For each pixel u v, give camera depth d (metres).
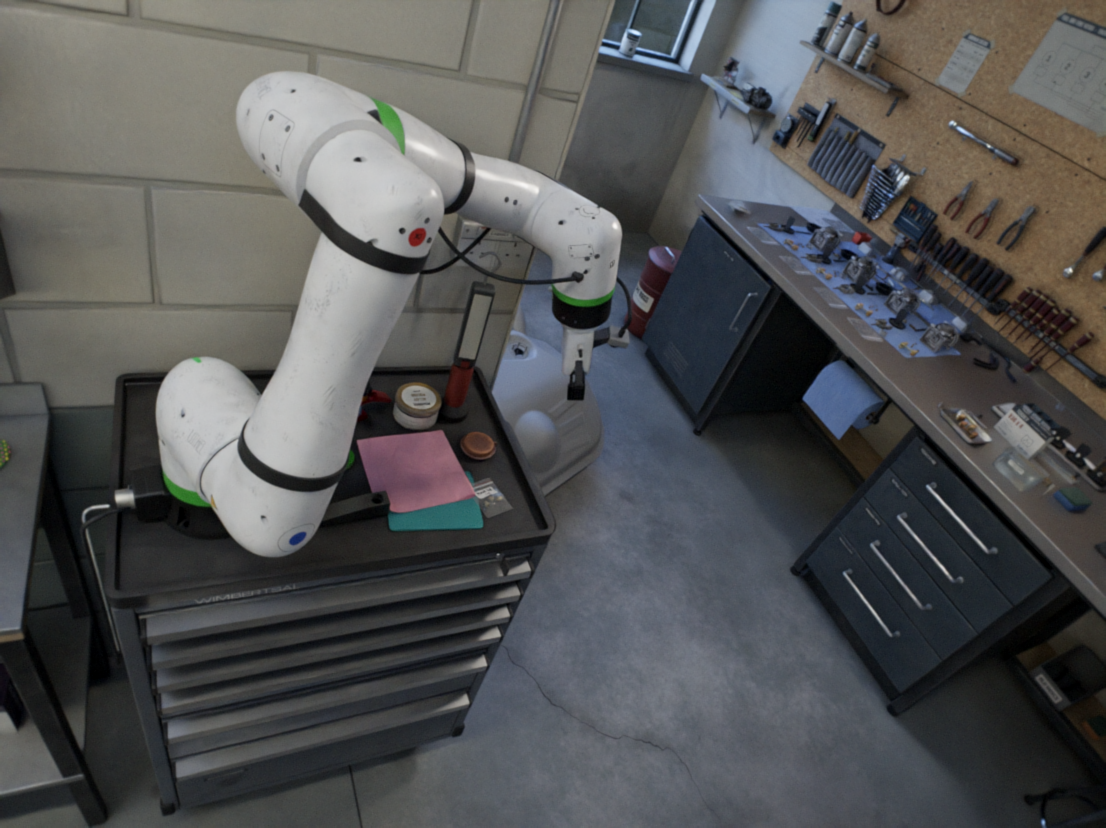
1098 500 2.050
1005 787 2.248
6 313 1.036
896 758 2.213
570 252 1.005
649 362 3.555
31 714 1.092
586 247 0.990
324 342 0.688
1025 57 2.527
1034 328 2.549
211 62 0.909
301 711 1.234
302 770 1.511
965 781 2.221
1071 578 1.761
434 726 1.617
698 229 3.070
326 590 1.040
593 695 2.072
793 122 3.534
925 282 2.972
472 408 1.375
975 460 2.002
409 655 1.240
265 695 1.205
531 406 2.504
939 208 2.877
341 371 0.711
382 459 1.197
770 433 3.400
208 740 1.246
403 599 1.086
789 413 3.591
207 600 0.954
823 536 2.565
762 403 3.300
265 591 0.990
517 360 2.618
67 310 1.071
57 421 1.203
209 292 1.143
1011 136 2.596
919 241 2.966
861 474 3.055
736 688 2.239
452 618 1.237
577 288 1.048
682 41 4.011
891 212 3.082
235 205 1.058
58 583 1.487
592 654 2.177
